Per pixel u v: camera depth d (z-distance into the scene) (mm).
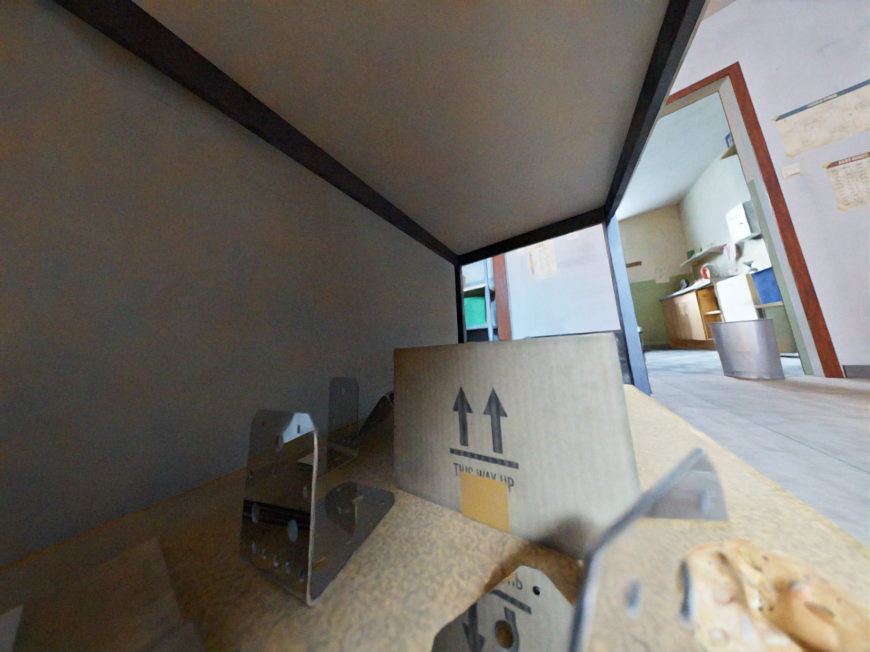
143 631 110
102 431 242
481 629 112
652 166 3315
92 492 233
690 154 3138
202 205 334
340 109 381
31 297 218
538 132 450
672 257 4317
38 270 222
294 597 137
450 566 149
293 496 144
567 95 385
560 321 2133
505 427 180
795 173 1426
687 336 3575
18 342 210
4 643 101
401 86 354
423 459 220
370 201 558
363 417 545
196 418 303
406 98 372
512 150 488
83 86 256
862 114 1318
